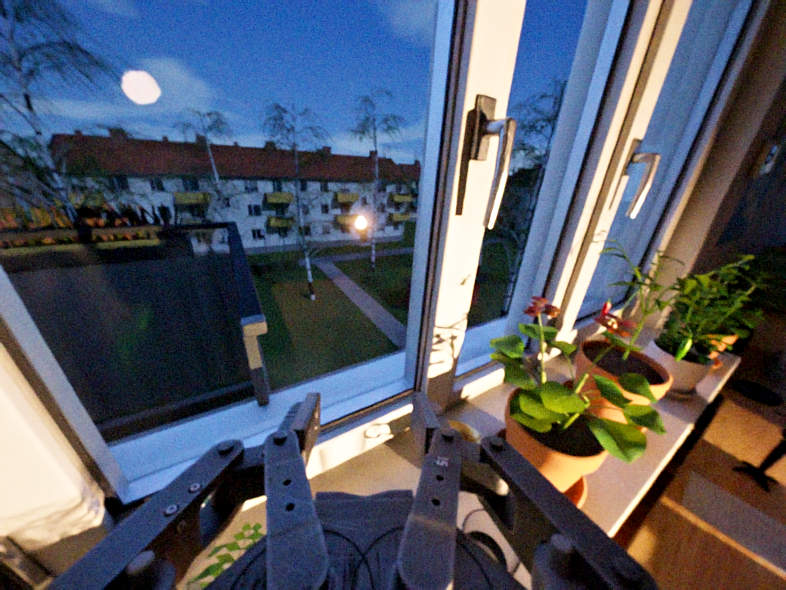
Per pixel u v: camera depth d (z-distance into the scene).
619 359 0.591
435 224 0.392
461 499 0.442
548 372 0.749
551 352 0.749
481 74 0.310
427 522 0.065
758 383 1.089
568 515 0.076
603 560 0.064
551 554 0.068
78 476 0.267
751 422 0.750
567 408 0.321
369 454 0.507
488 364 0.686
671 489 0.574
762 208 1.255
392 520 0.074
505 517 0.095
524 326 0.466
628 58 0.479
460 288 0.437
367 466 0.485
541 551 0.073
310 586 0.051
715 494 0.566
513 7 0.298
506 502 0.102
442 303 0.429
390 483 0.460
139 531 0.067
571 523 0.073
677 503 0.548
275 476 0.080
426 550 0.058
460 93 0.317
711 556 0.467
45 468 0.238
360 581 0.059
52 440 0.244
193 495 0.078
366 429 0.454
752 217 1.200
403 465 0.490
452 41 0.307
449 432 0.111
